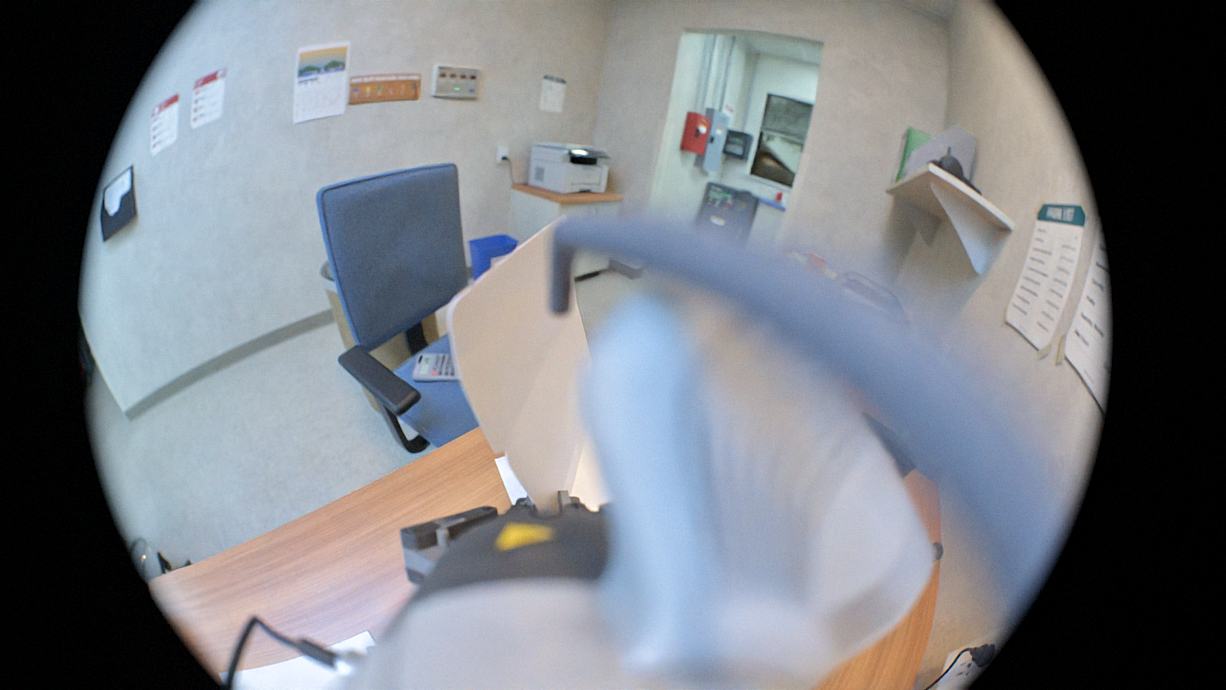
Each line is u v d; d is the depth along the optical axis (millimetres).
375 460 925
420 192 665
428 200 698
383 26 832
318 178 1088
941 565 157
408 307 746
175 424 501
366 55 886
